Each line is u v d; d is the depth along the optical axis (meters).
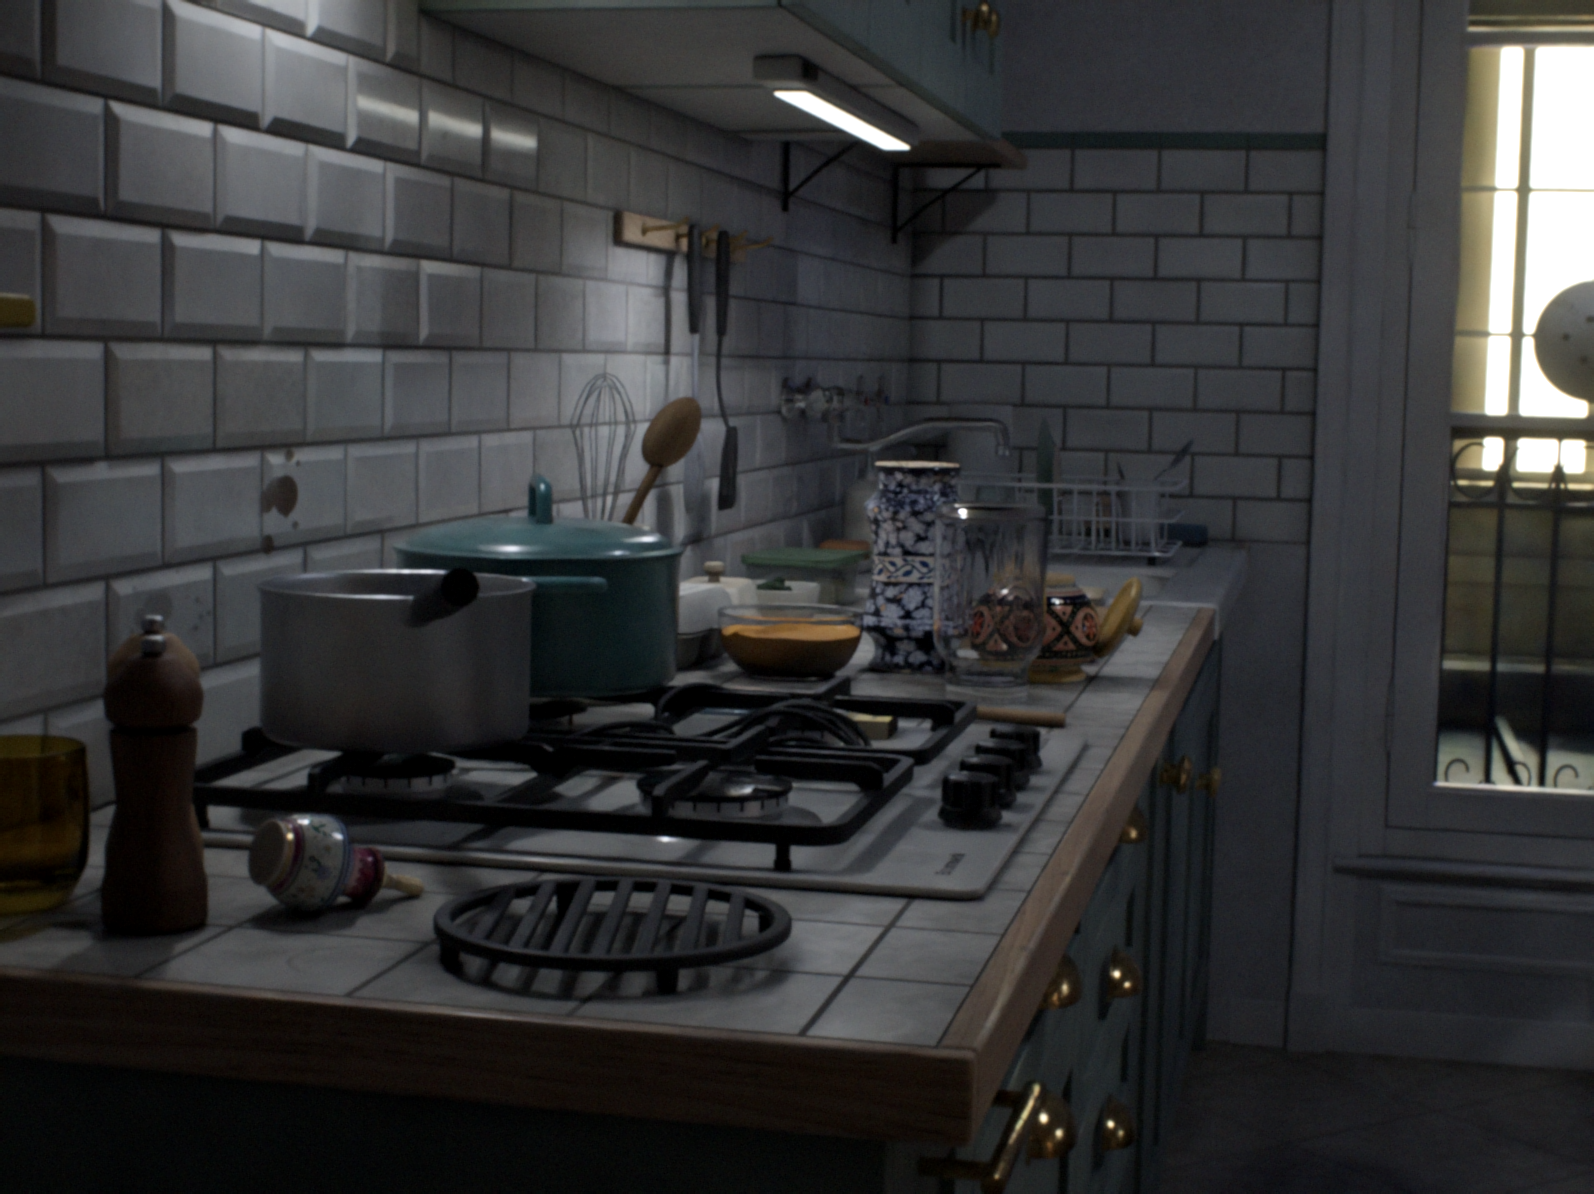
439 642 1.474
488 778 1.643
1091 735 1.942
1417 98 4.143
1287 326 4.151
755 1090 1.047
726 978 1.152
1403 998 4.210
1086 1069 2.000
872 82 2.413
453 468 2.088
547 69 2.285
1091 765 1.796
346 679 1.468
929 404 4.300
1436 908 4.184
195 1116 1.126
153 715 1.198
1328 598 4.161
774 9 1.926
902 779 1.556
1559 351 2.477
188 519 1.606
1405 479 4.161
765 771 1.501
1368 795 4.222
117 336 1.507
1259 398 4.170
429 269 2.013
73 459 1.461
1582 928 4.132
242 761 1.564
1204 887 3.977
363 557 1.901
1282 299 4.147
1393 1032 4.212
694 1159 1.073
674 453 2.015
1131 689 2.227
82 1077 1.137
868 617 2.319
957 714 1.816
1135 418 4.220
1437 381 4.134
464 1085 1.077
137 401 1.529
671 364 2.752
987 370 4.270
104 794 1.509
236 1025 1.099
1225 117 4.142
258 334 1.701
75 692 1.471
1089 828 1.544
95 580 1.494
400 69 1.938
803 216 3.383
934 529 2.291
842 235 3.650
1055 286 4.230
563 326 2.364
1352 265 4.103
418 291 1.998
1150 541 3.858
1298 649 4.196
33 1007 1.121
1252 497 4.190
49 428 1.426
